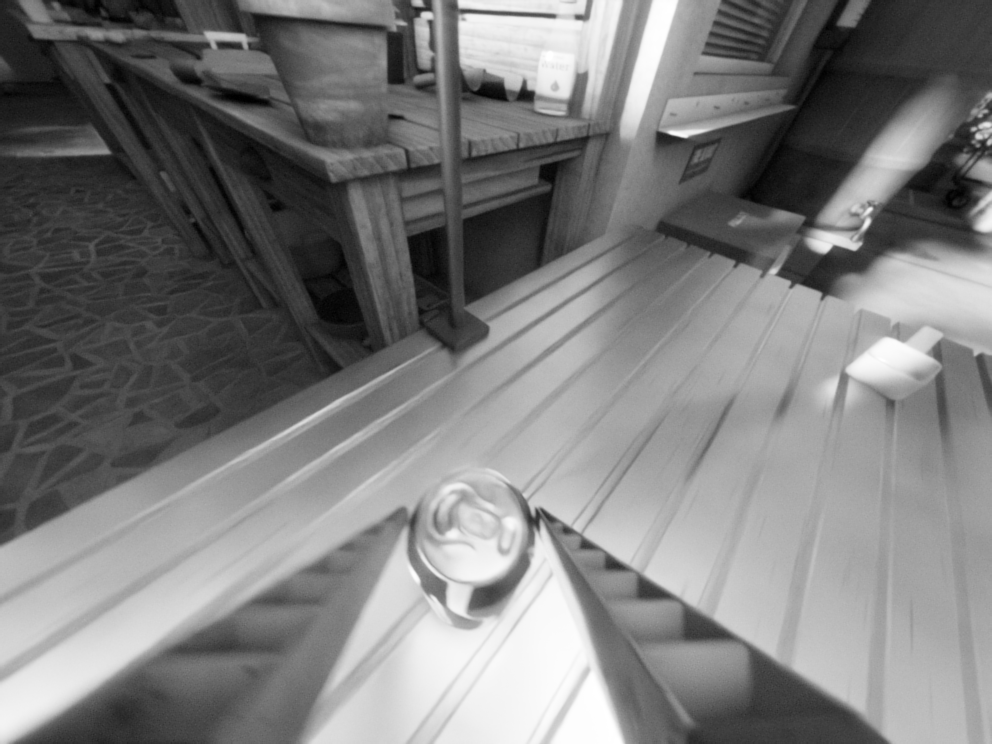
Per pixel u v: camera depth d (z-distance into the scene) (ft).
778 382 1.276
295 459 0.914
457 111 0.806
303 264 4.016
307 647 0.204
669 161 2.773
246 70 2.510
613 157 2.280
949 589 0.797
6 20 14.797
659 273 1.839
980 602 0.782
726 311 1.610
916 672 0.681
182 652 0.195
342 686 0.631
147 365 4.060
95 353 4.134
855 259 7.925
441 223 1.877
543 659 0.655
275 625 0.226
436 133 1.459
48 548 0.726
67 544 0.734
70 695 0.576
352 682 0.640
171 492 0.829
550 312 1.526
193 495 0.828
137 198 7.489
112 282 5.196
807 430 1.117
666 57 1.900
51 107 12.920
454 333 1.286
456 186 0.926
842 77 4.457
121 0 6.954
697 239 3.277
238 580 0.713
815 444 1.078
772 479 0.976
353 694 0.602
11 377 3.789
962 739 0.616
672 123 2.395
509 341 1.379
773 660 0.190
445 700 0.632
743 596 0.757
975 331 5.997
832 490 0.964
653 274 1.907
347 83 1.039
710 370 1.297
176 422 3.537
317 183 1.419
